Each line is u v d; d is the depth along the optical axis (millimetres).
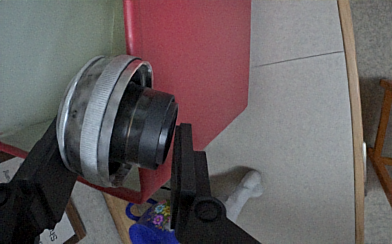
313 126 371
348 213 385
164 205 495
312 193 404
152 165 94
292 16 336
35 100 323
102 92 77
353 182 367
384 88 1024
